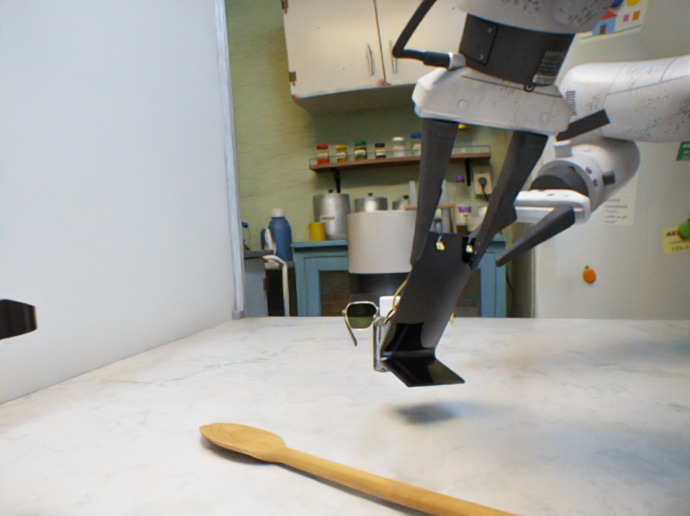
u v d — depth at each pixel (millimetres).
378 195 2095
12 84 510
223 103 990
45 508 287
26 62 524
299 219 2289
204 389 536
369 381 514
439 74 250
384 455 329
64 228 610
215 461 347
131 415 463
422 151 291
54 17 555
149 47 753
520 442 316
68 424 447
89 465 352
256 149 2315
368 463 320
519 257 1581
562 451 290
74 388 577
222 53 967
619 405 353
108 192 685
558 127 252
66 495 304
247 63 2240
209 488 306
